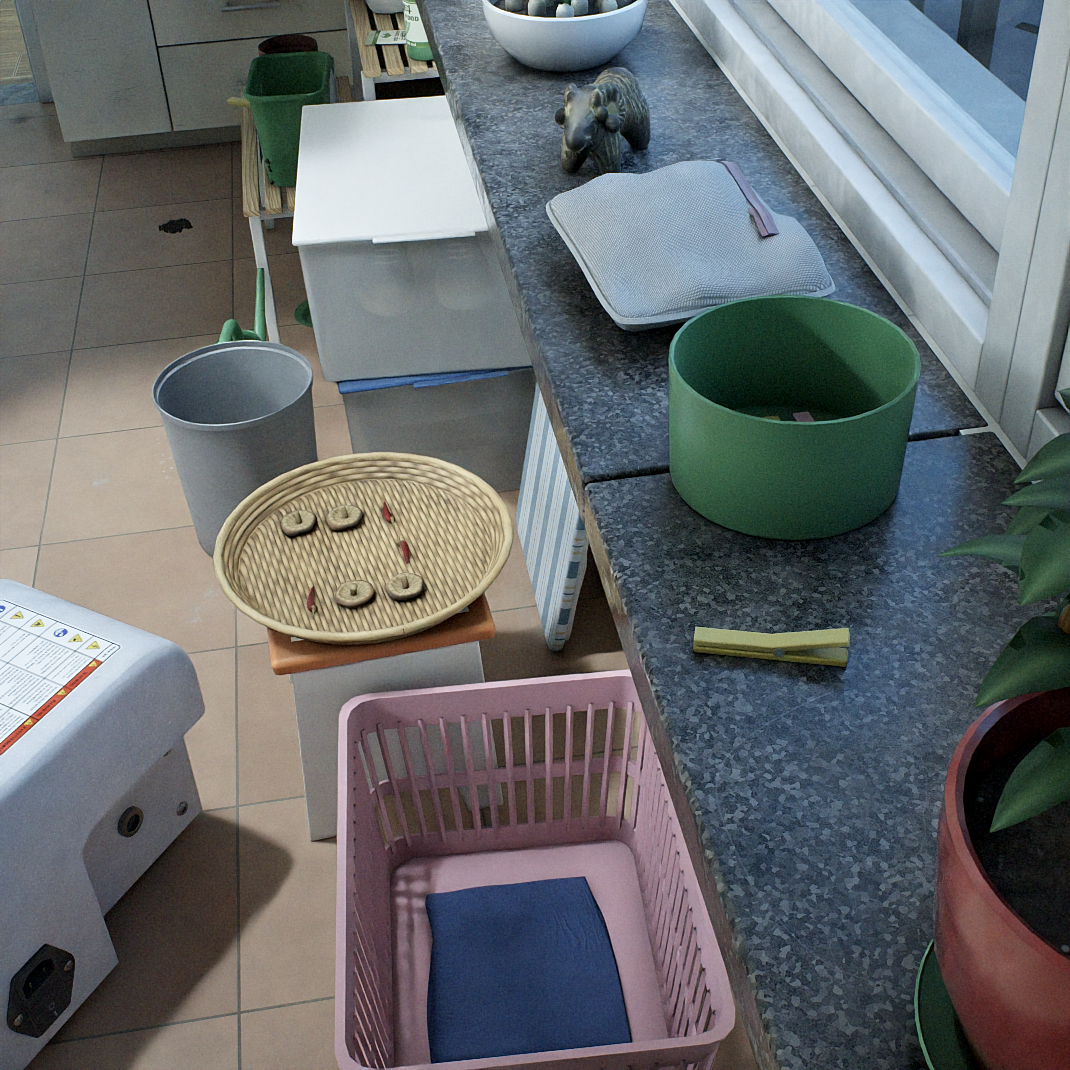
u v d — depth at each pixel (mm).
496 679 1985
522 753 1875
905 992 544
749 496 746
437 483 1815
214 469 2075
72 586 2177
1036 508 425
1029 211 763
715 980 1317
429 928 1660
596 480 813
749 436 723
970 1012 457
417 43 2377
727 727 655
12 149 3491
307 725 1655
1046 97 729
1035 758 404
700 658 692
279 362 2198
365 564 1706
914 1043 528
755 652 688
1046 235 748
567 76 1288
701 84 1262
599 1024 1550
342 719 1584
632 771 1685
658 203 934
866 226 999
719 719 660
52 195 3276
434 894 1683
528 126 1203
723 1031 1266
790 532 754
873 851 597
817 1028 534
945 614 710
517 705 1631
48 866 1459
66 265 3003
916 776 628
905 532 761
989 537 393
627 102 1129
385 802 1818
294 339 2729
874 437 727
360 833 1551
